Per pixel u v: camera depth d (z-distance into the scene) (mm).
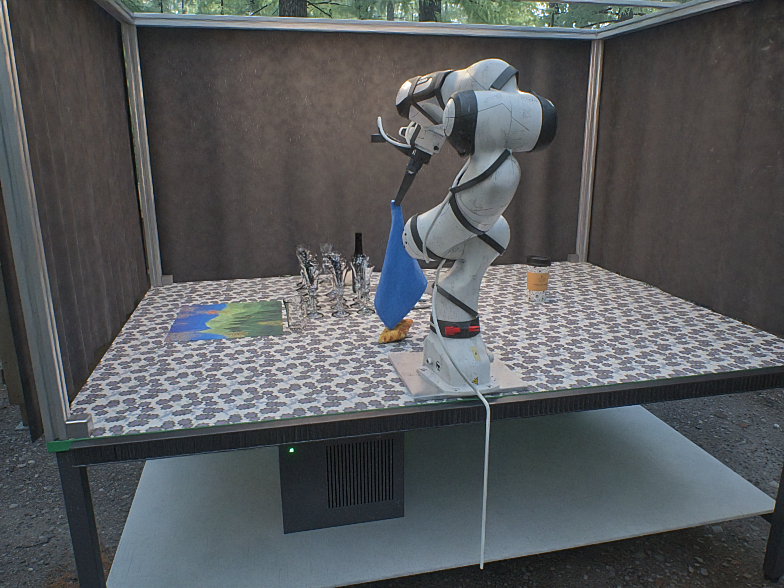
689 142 2051
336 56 2320
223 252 2413
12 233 1044
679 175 2114
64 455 1176
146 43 2164
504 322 1874
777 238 1721
